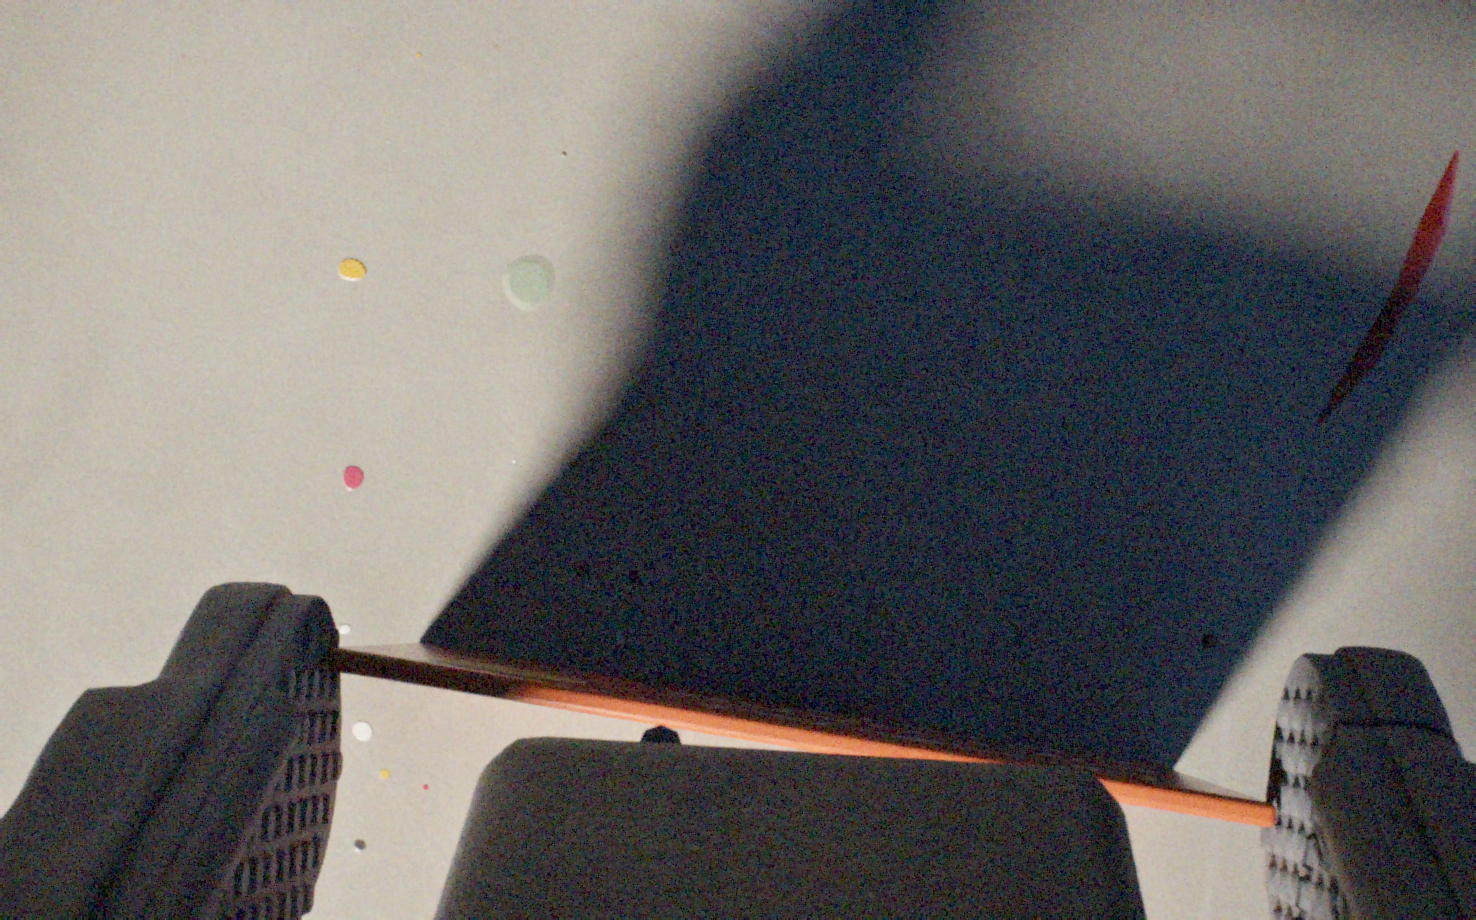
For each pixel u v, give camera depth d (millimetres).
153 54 262
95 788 168
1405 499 259
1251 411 260
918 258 261
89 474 259
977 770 111
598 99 262
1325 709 191
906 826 105
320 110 261
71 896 153
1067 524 259
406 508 258
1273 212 261
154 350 259
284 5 262
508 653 257
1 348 259
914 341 260
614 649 257
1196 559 258
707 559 258
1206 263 261
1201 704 257
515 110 261
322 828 210
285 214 261
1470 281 261
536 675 215
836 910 99
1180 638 258
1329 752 188
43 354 259
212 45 262
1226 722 257
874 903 99
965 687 257
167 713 178
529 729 257
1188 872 256
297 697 195
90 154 261
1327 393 260
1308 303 260
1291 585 258
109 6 262
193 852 162
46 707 257
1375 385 260
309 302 260
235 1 262
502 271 260
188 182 261
